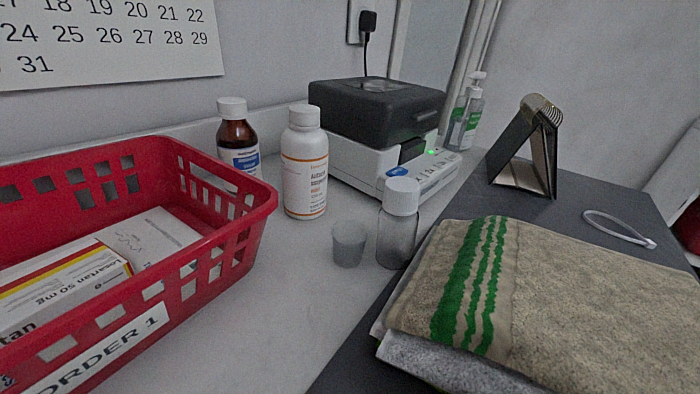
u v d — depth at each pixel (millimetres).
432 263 246
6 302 180
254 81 420
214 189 283
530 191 439
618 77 1304
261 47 408
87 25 251
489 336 164
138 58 290
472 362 162
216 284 221
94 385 168
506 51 1511
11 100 235
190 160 294
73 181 274
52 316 185
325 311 230
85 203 289
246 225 202
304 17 452
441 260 246
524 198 429
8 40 219
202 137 367
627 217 410
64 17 238
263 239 296
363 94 345
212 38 343
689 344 170
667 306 194
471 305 181
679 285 213
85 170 268
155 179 319
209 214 298
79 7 243
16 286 190
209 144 378
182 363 186
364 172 374
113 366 173
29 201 241
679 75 1196
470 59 1539
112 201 290
